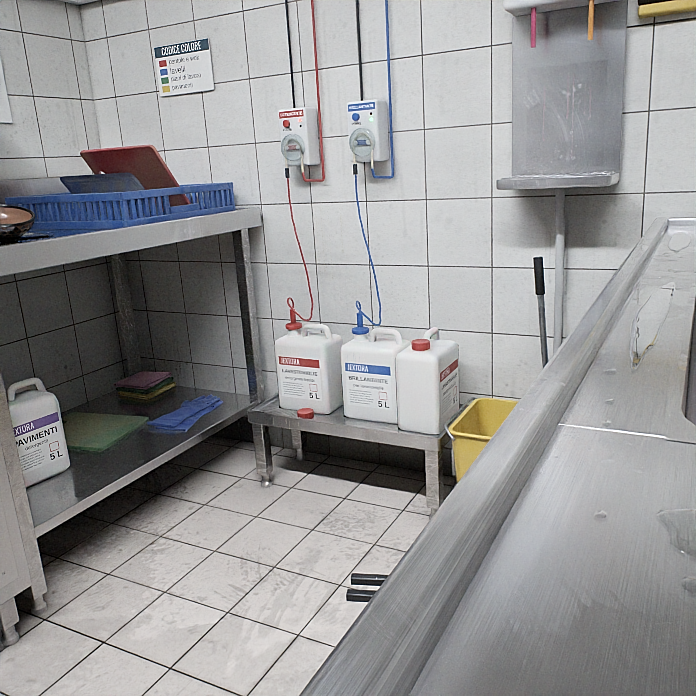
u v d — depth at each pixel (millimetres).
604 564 241
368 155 1959
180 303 2563
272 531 1948
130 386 2497
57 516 1668
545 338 1815
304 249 2240
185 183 2397
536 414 344
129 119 2437
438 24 1844
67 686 1402
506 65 1792
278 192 2227
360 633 193
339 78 2020
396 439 1911
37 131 2293
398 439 1908
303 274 2269
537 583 233
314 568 1758
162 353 2680
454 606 221
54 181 2339
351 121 1955
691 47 1590
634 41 1640
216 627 1555
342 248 2172
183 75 2268
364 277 2164
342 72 2011
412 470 2273
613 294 609
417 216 2023
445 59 1861
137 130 2434
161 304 2611
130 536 1968
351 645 188
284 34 2065
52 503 1726
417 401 1892
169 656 1471
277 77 2115
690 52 1593
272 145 2190
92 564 1838
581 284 1854
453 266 2014
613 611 216
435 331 1961
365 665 181
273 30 2078
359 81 1995
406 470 2276
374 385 1985
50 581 1772
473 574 239
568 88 1721
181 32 2235
